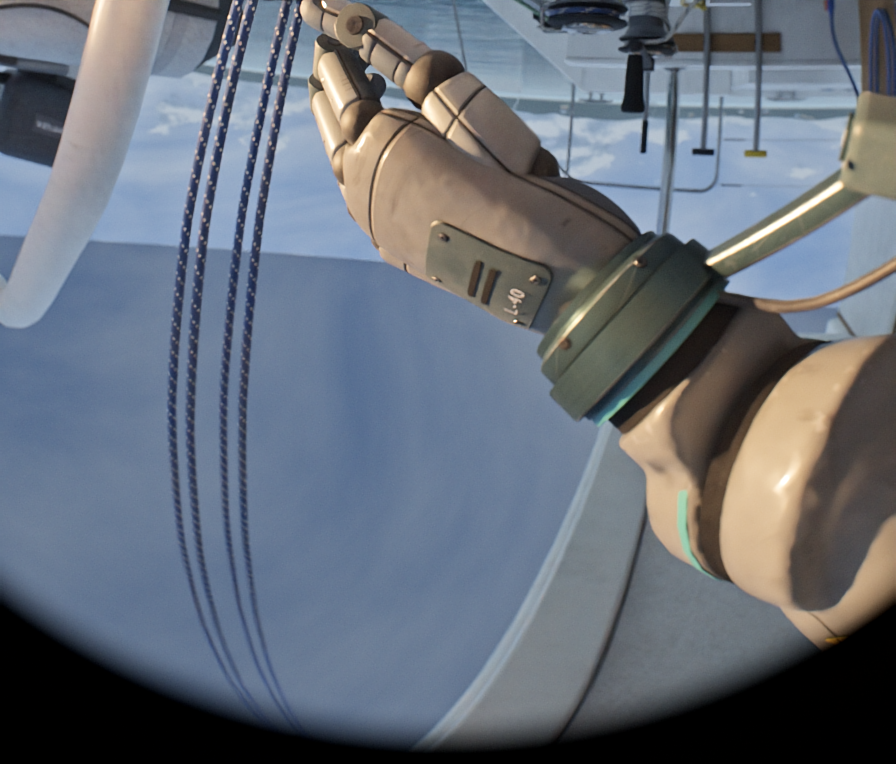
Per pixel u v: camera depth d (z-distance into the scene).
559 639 0.358
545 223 0.127
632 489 0.785
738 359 0.093
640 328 0.098
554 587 0.498
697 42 1.877
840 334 1.374
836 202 0.082
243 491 0.382
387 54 0.166
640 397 0.093
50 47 0.938
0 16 0.795
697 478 0.075
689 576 0.482
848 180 0.079
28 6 0.826
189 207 0.388
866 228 1.278
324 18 0.179
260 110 0.455
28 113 1.240
